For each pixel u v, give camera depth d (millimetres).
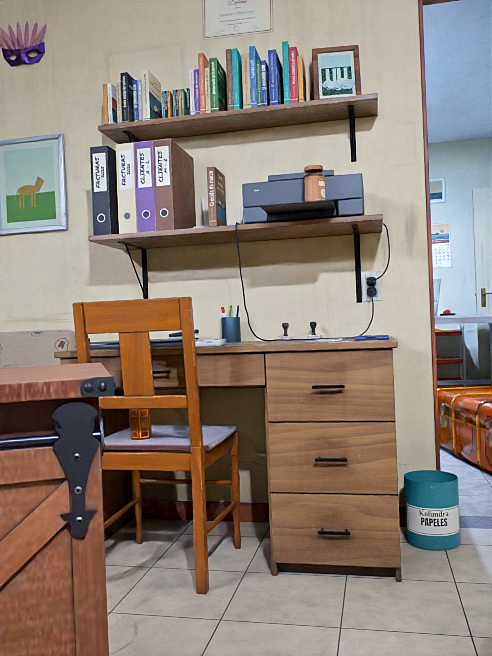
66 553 702
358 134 2418
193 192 2531
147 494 2623
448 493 2131
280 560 1943
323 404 1909
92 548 704
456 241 6144
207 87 2363
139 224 2302
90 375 730
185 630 1637
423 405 2376
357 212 2119
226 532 2404
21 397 676
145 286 2610
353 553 1894
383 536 1874
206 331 2559
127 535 2414
